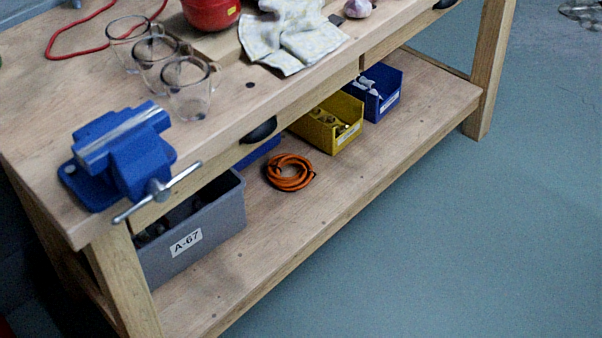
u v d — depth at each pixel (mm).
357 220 1950
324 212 1685
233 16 1220
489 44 1924
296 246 1605
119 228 1061
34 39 1343
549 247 1816
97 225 954
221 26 1215
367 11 1279
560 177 2018
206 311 1481
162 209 1137
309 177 1751
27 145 1077
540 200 1952
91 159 862
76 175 991
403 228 1912
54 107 1153
